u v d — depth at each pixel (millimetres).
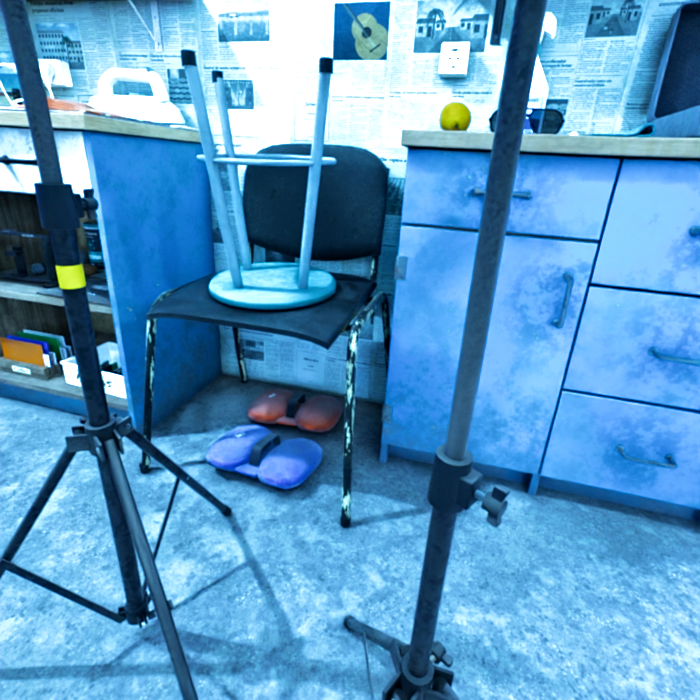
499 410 982
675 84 891
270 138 1228
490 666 680
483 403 987
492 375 958
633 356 861
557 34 967
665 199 756
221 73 923
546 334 894
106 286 1220
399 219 1206
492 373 956
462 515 980
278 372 1502
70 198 450
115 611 731
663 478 931
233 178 988
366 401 1441
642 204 768
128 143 995
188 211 1245
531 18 218
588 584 828
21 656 664
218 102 937
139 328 1122
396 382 1031
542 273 855
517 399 961
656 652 718
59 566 806
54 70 1295
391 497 1023
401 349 997
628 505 1035
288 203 1199
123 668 652
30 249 1422
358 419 1335
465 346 290
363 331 1358
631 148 728
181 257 1246
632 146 727
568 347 891
